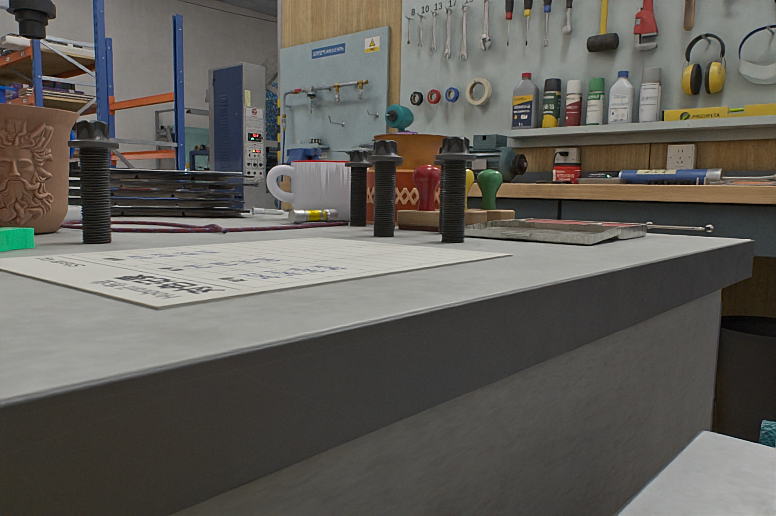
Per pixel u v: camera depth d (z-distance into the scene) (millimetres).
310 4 3321
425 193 527
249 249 331
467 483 222
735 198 1388
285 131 3508
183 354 126
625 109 2162
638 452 362
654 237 502
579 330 259
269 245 356
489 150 2344
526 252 355
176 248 329
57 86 5635
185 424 122
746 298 2033
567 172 2225
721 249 424
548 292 235
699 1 2041
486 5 2538
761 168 1977
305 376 145
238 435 132
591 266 293
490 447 232
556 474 279
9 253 299
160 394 118
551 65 2405
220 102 6097
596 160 2335
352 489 176
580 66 2328
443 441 208
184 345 133
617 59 2234
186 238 405
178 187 689
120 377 112
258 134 6043
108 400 110
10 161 384
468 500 224
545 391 263
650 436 376
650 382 367
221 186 718
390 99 2994
